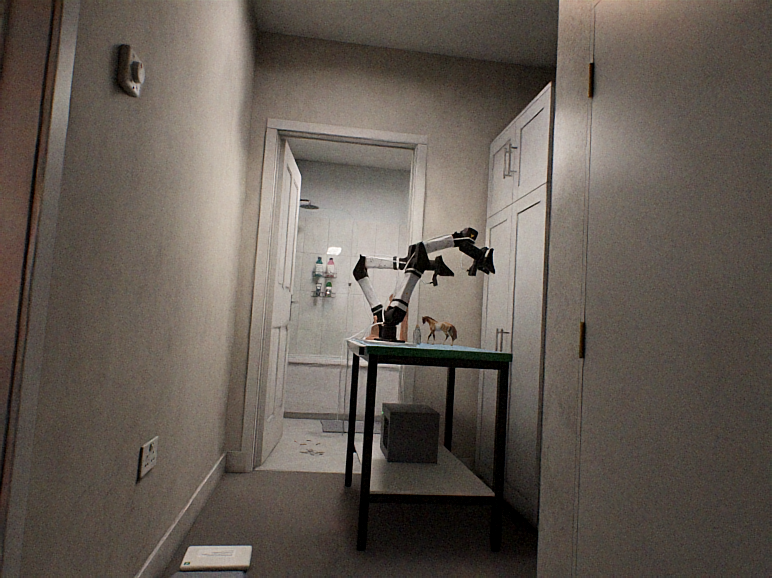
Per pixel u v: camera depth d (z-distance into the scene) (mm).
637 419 1097
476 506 2724
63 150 922
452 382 3041
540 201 2522
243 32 2723
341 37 3268
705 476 900
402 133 3315
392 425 2594
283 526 2299
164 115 1518
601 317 1262
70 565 1103
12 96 861
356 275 2855
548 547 1448
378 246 5819
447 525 2430
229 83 2447
